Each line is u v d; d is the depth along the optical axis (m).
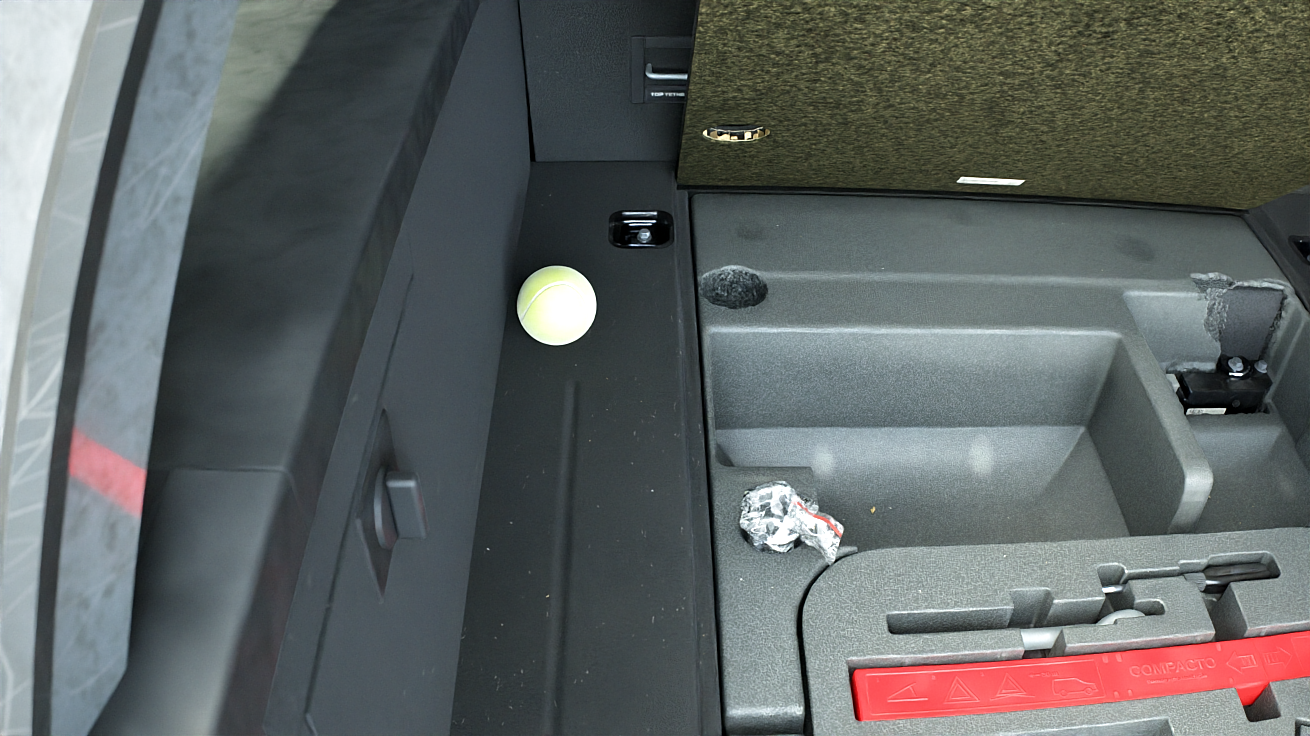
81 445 0.238
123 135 0.223
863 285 1.027
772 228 1.096
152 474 0.324
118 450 0.253
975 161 1.031
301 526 0.339
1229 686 0.675
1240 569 0.757
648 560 0.740
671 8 0.978
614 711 0.647
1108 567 0.761
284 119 0.512
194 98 0.260
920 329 0.979
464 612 0.704
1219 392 1.064
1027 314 0.996
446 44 0.590
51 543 0.219
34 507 0.214
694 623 0.702
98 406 0.243
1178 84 0.770
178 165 0.259
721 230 1.092
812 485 0.825
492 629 0.694
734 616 0.728
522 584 0.723
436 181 0.607
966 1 0.654
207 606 0.285
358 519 0.427
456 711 0.644
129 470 0.259
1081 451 1.040
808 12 0.687
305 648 0.356
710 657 0.702
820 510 1.023
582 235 1.047
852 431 1.052
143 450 0.265
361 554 0.435
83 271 0.218
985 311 0.999
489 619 0.700
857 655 0.703
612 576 0.729
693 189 1.152
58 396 0.216
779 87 0.838
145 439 0.265
